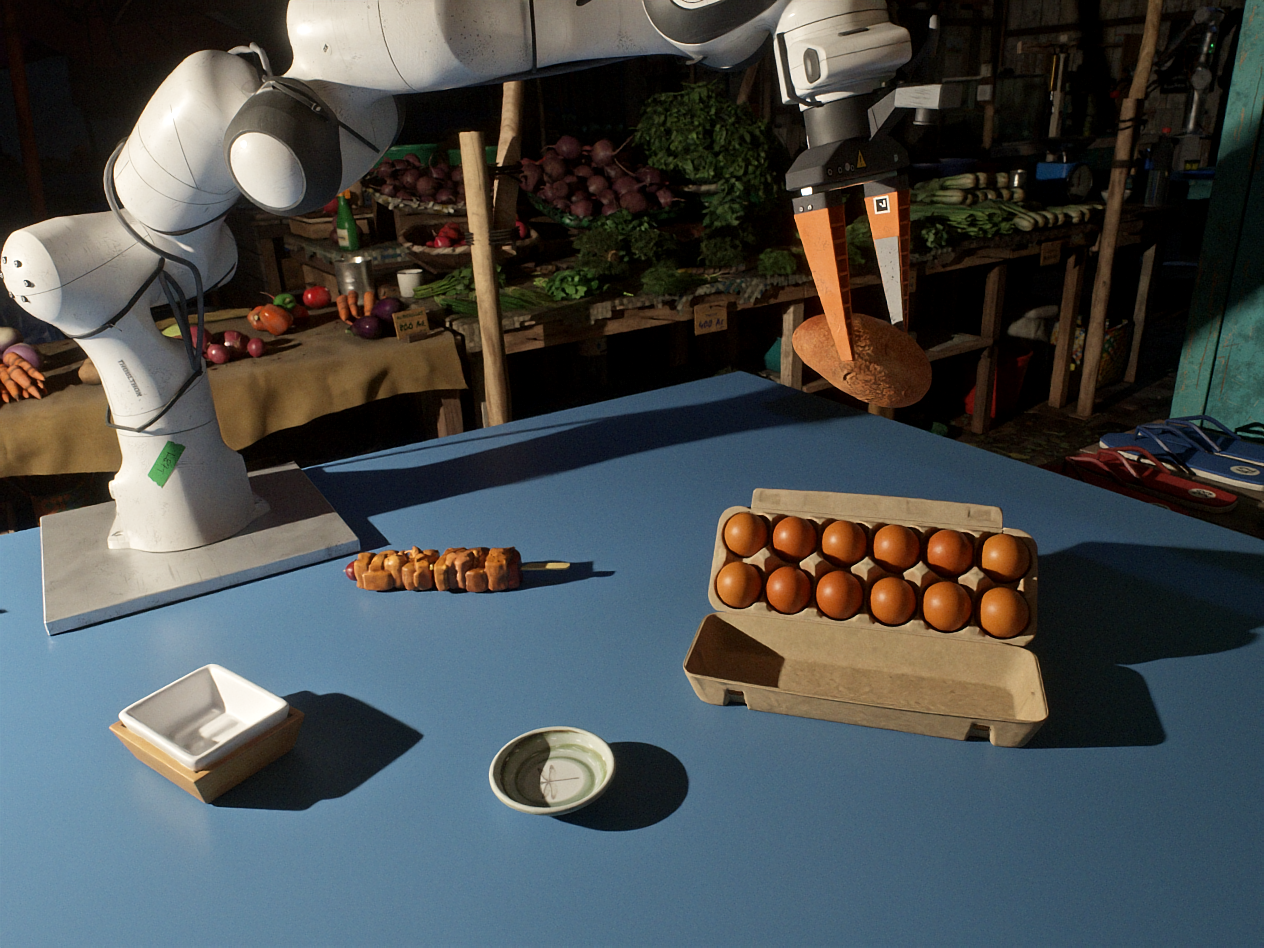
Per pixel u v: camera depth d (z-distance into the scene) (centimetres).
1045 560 101.1
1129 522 109.1
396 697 81.9
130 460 106.2
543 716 78.4
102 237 95.3
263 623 95.1
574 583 100.5
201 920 59.6
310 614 96.4
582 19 80.8
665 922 58.0
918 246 289.9
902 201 77.3
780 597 84.5
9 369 173.0
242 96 84.2
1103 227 332.6
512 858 63.5
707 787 69.4
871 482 123.8
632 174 308.5
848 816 66.0
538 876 61.9
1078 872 60.4
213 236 98.3
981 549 82.8
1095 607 91.4
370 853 64.5
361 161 84.9
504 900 60.2
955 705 77.3
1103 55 783.4
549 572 103.1
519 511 119.4
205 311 499.5
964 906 58.2
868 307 368.2
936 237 289.4
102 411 171.1
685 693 80.7
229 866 63.9
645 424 150.6
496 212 200.7
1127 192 375.3
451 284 247.7
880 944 55.9
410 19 73.1
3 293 317.5
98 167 713.8
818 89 67.8
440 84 78.0
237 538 110.9
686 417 153.1
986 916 57.5
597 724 77.1
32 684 86.2
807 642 84.5
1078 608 91.4
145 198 89.8
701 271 251.3
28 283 91.3
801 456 134.0
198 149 85.5
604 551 107.5
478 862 63.3
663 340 351.7
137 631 94.6
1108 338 377.0
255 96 78.2
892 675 81.7
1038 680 74.8
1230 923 56.3
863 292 367.4
